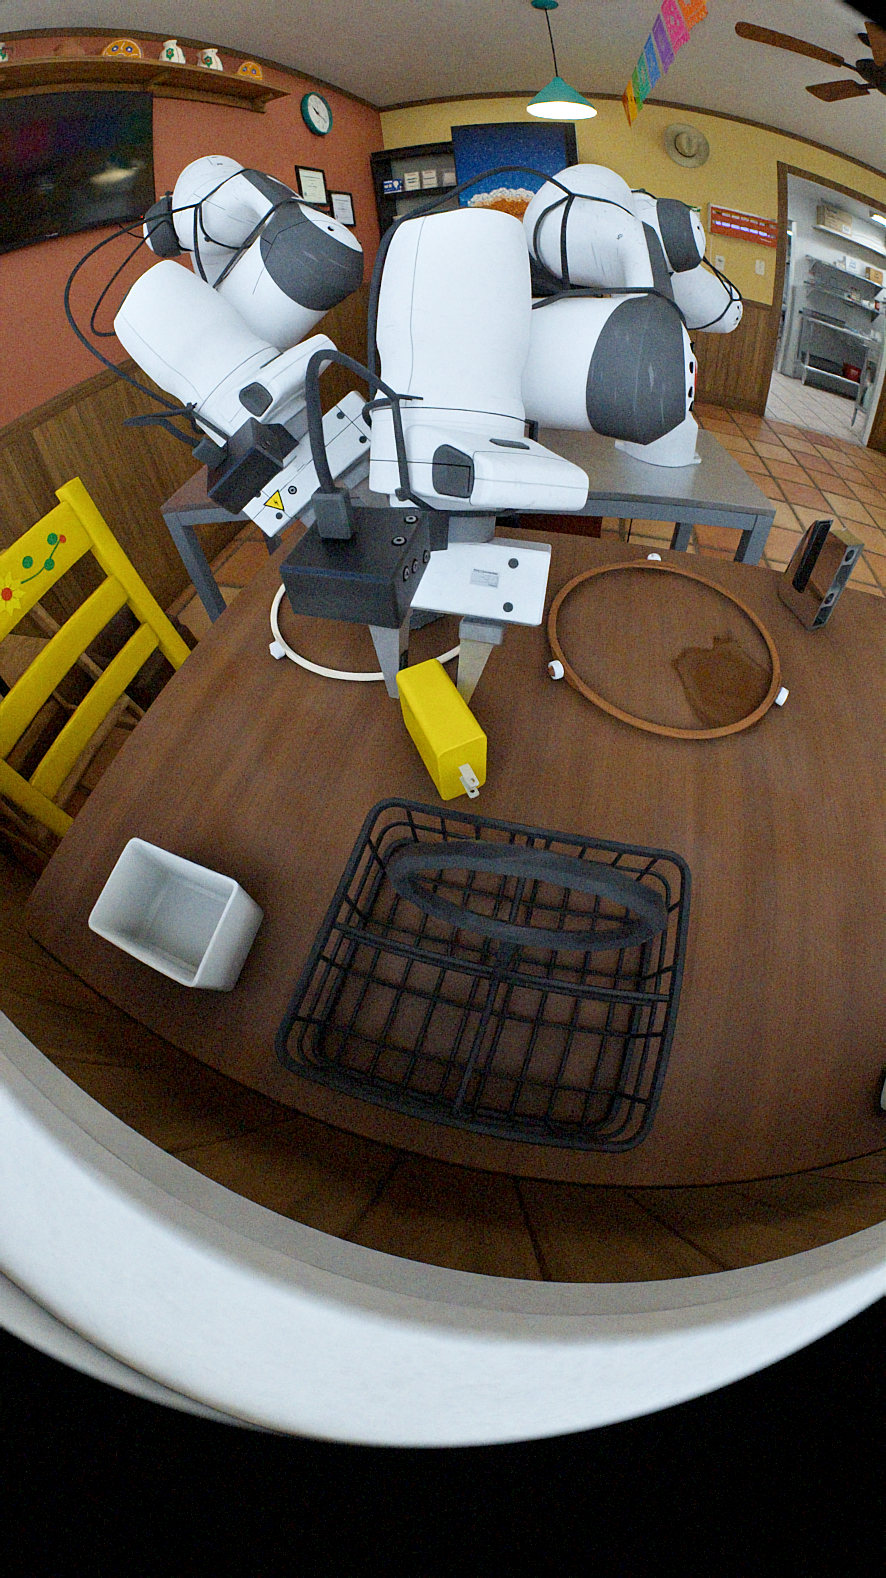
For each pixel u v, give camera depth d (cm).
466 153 180.5
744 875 24.5
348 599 15.9
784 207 166.8
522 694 36.7
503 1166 15.3
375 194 240.3
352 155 199.2
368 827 23.9
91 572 139.3
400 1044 20.8
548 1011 21.3
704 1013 19.3
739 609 40.8
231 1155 16.1
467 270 18.9
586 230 29.0
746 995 19.3
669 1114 15.7
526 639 40.7
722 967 20.9
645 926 8.6
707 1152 13.3
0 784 47.1
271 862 29.0
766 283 219.5
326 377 253.5
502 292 19.7
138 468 148.7
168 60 57.9
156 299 25.7
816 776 27.9
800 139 113.5
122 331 27.2
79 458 123.4
